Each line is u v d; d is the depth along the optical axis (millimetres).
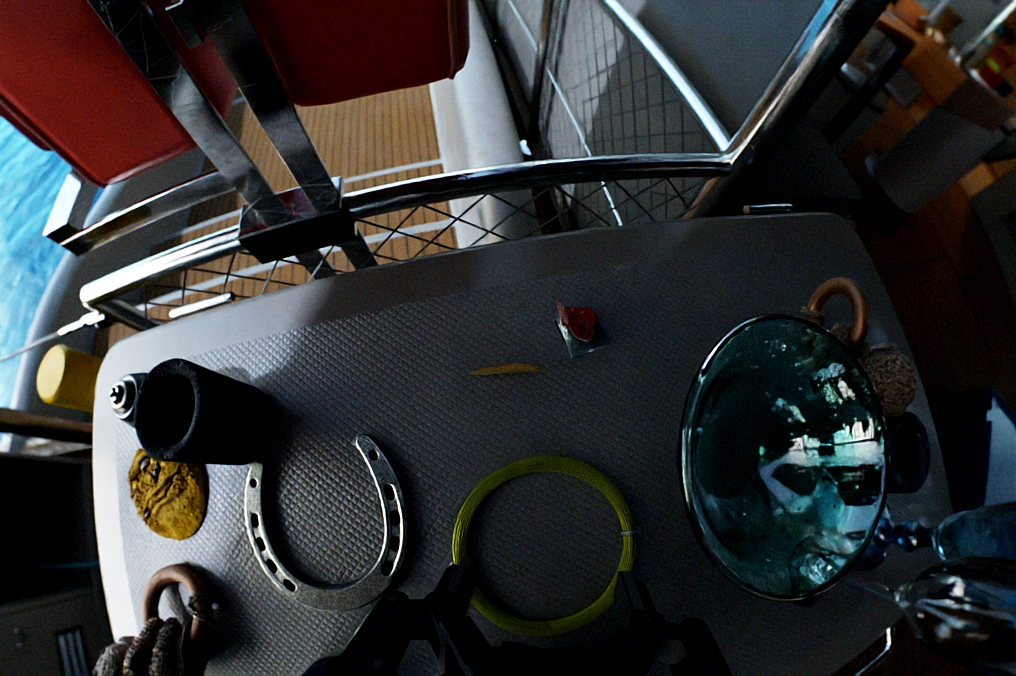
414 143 2039
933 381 1008
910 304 1107
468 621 119
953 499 637
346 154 1986
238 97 2154
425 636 130
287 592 185
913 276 1161
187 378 172
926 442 182
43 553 452
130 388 163
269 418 220
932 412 854
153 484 185
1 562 336
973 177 1677
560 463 229
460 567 168
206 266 1433
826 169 589
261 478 206
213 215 1800
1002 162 1872
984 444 602
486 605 199
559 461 230
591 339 243
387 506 210
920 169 1066
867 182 1313
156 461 190
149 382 154
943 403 822
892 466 175
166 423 166
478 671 91
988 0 856
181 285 1393
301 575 195
